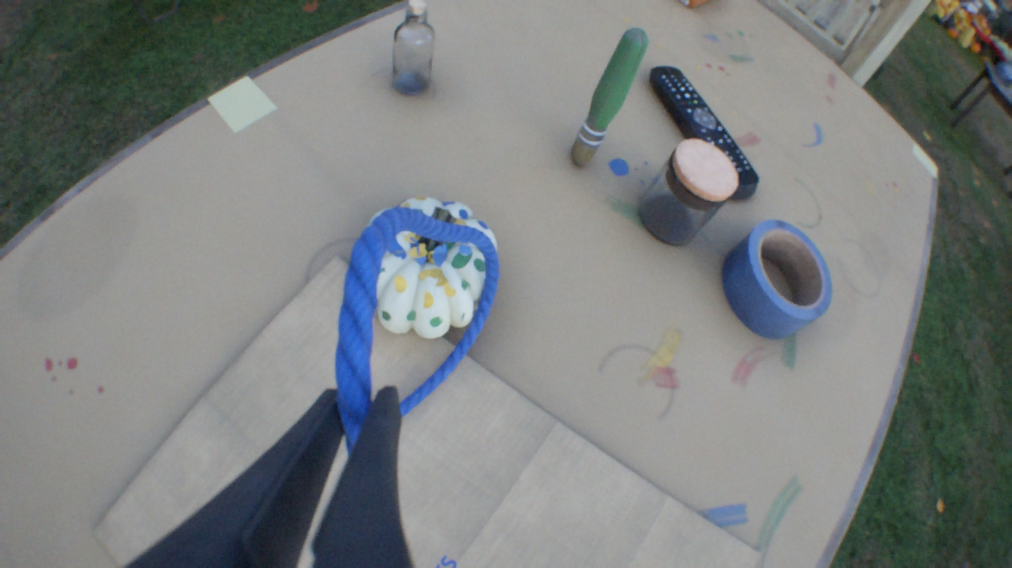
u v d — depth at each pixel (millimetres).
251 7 1585
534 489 325
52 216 340
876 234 537
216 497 66
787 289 457
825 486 364
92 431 274
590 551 310
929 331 1497
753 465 364
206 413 302
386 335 357
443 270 332
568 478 332
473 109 483
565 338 387
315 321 350
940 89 2854
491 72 515
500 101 496
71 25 1424
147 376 305
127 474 269
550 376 371
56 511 237
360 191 414
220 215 378
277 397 319
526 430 344
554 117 499
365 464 80
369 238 133
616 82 371
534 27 573
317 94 458
